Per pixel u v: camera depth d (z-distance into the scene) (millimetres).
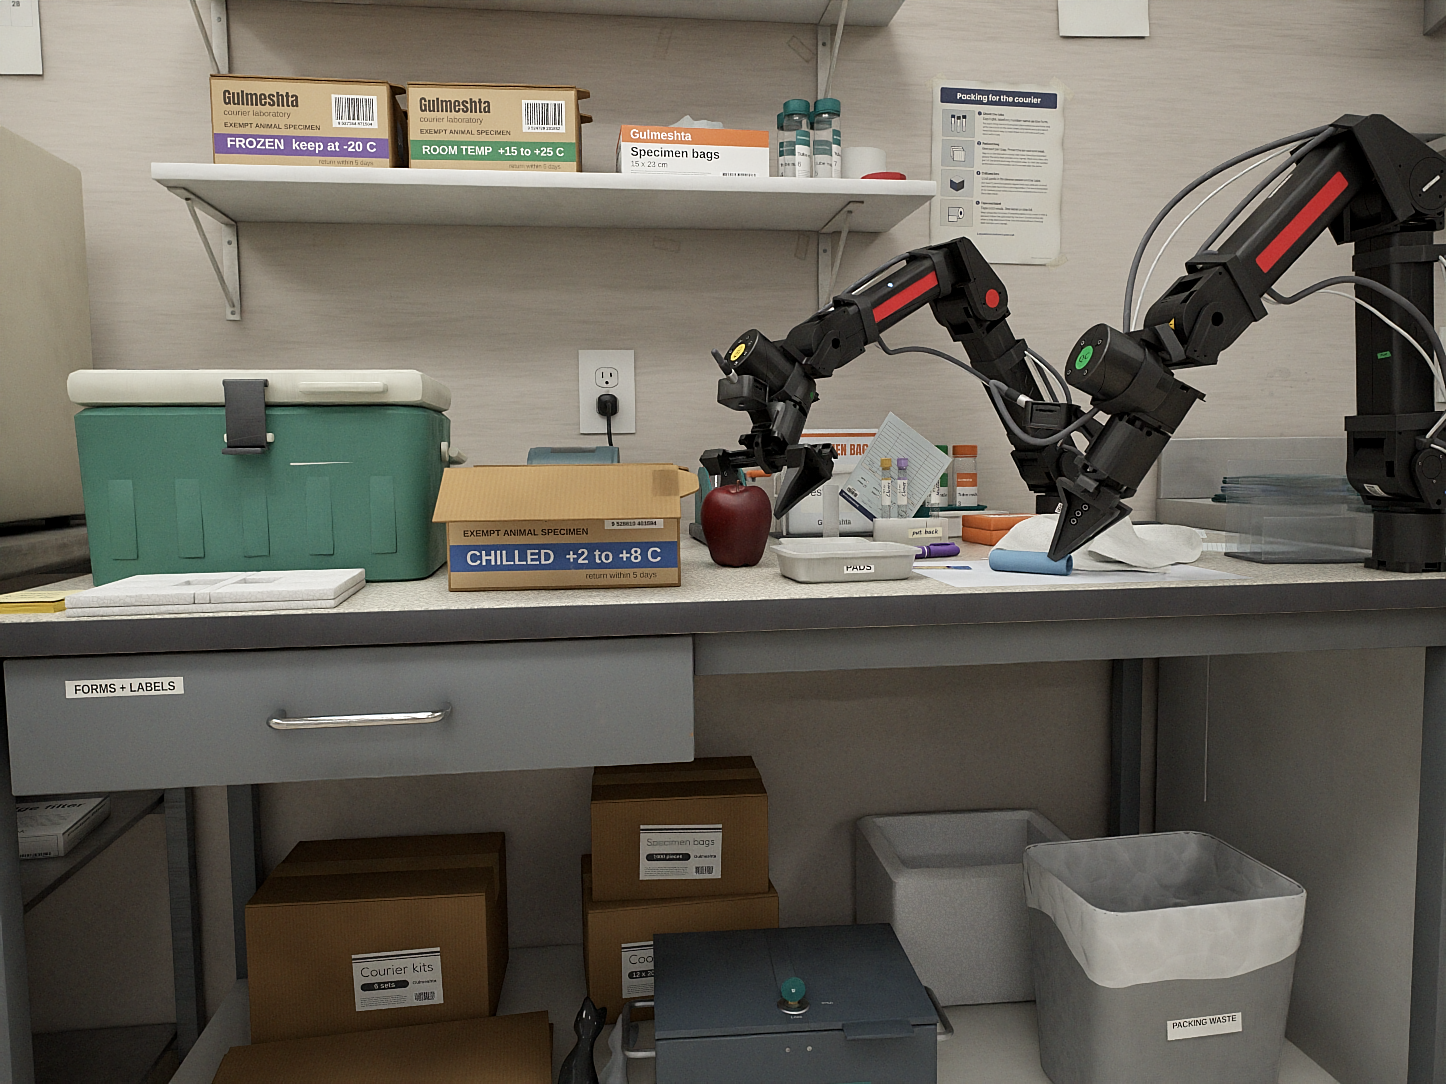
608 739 896
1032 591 924
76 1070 1426
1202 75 1657
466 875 1379
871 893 1518
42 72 1436
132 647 826
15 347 1189
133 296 1473
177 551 992
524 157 1328
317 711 862
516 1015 1306
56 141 1445
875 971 1150
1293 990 1390
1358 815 1264
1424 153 952
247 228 1486
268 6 1467
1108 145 1645
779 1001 1087
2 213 1168
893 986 1118
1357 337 1022
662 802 1382
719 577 1035
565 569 954
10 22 1423
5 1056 867
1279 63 1672
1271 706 1422
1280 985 1137
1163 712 1693
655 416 1584
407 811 1580
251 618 837
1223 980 1122
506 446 1558
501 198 1364
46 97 1439
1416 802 1175
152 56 1452
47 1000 1532
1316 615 1001
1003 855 1620
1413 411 989
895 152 1601
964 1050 1307
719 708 1632
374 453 1009
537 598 900
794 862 1668
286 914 1301
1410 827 1184
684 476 939
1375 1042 1245
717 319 1585
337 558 1015
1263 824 1445
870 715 1666
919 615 911
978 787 1700
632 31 1535
